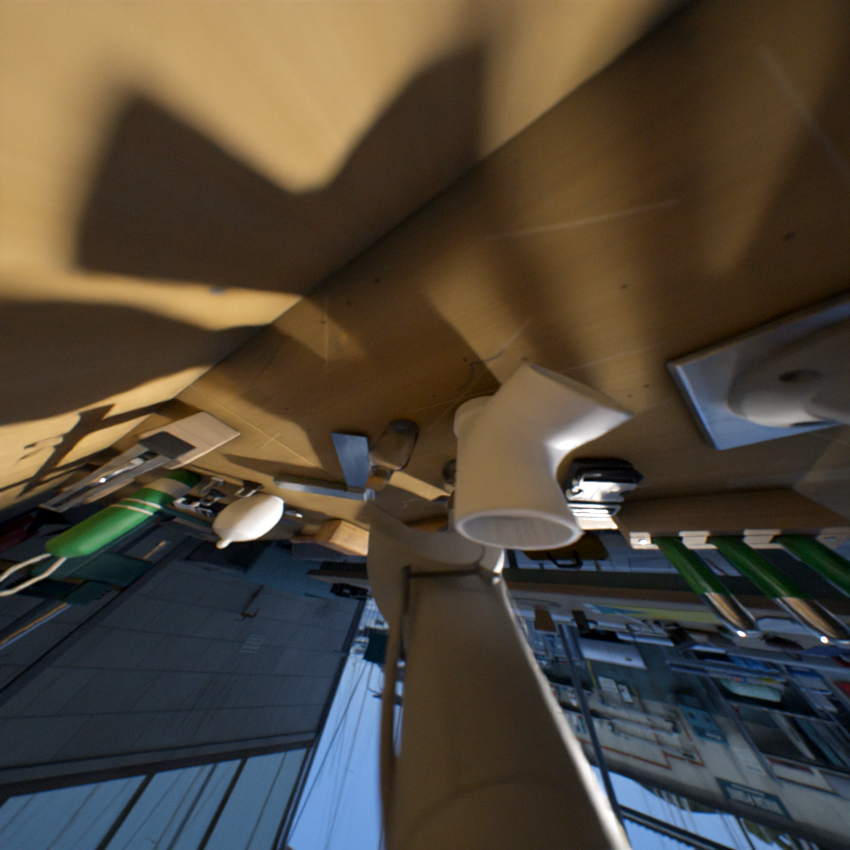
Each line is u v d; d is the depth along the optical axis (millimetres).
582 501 255
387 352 182
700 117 88
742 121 88
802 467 204
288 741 2136
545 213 113
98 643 1593
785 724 2902
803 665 1493
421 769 61
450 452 264
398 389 208
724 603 190
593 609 1017
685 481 241
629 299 134
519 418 116
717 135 91
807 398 130
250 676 2124
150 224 61
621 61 83
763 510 218
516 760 58
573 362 166
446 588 124
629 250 118
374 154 73
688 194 102
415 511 401
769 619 722
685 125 90
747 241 110
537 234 119
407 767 64
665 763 3181
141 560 568
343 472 316
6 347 79
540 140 98
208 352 175
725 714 3301
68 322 81
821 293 120
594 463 227
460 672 80
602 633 4351
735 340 135
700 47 79
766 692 2570
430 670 84
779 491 226
